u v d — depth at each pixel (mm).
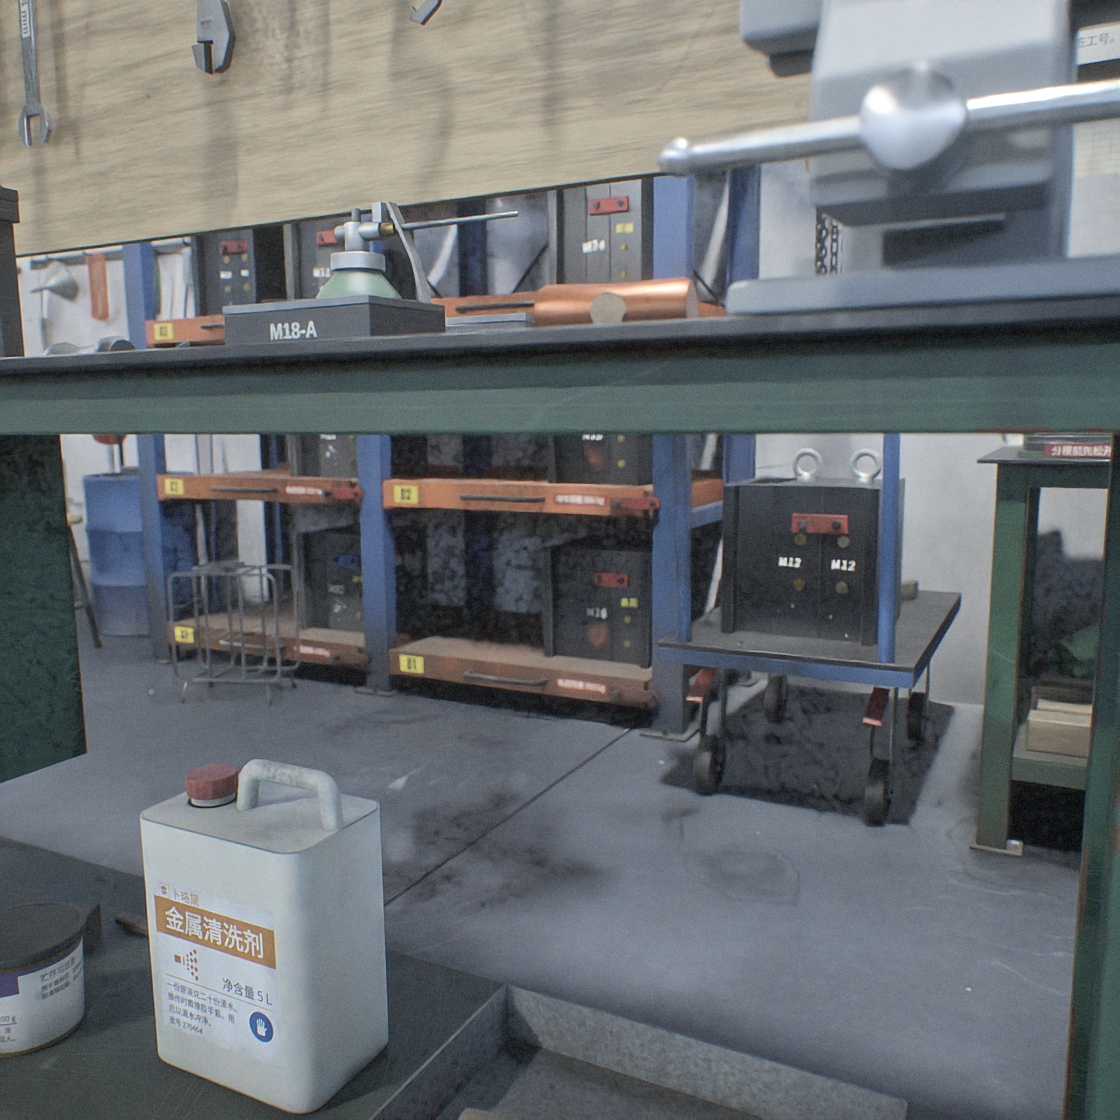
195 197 1066
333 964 842
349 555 2986
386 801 2036
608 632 2626
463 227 3140
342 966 853
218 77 1029
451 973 1046
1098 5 342
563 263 2539
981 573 2607
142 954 1090
